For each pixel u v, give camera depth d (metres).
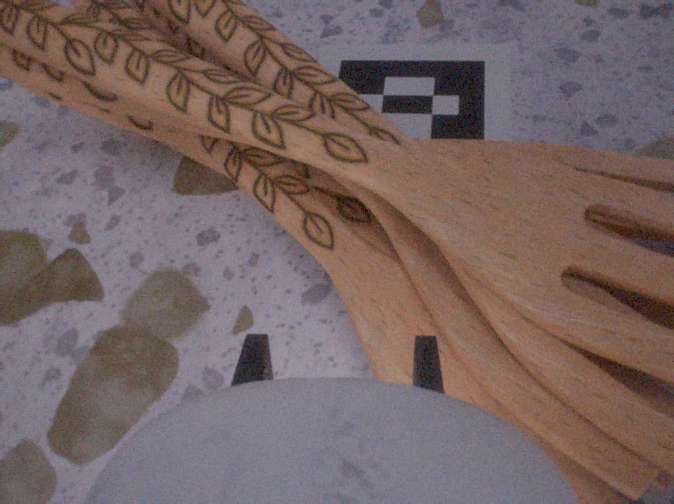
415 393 0.078
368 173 0.170
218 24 0.202
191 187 0.249
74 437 0.198
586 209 0.166
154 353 0.211
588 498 0.155
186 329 0.214
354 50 0.280
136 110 0.203
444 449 0.068
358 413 0.071
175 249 0.233
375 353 0.179
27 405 0.206
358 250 0.193
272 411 0.073
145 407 0.201
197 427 0.073
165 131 0.232
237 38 0.199
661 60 0.254
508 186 0.168
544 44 0.268
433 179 0.169
